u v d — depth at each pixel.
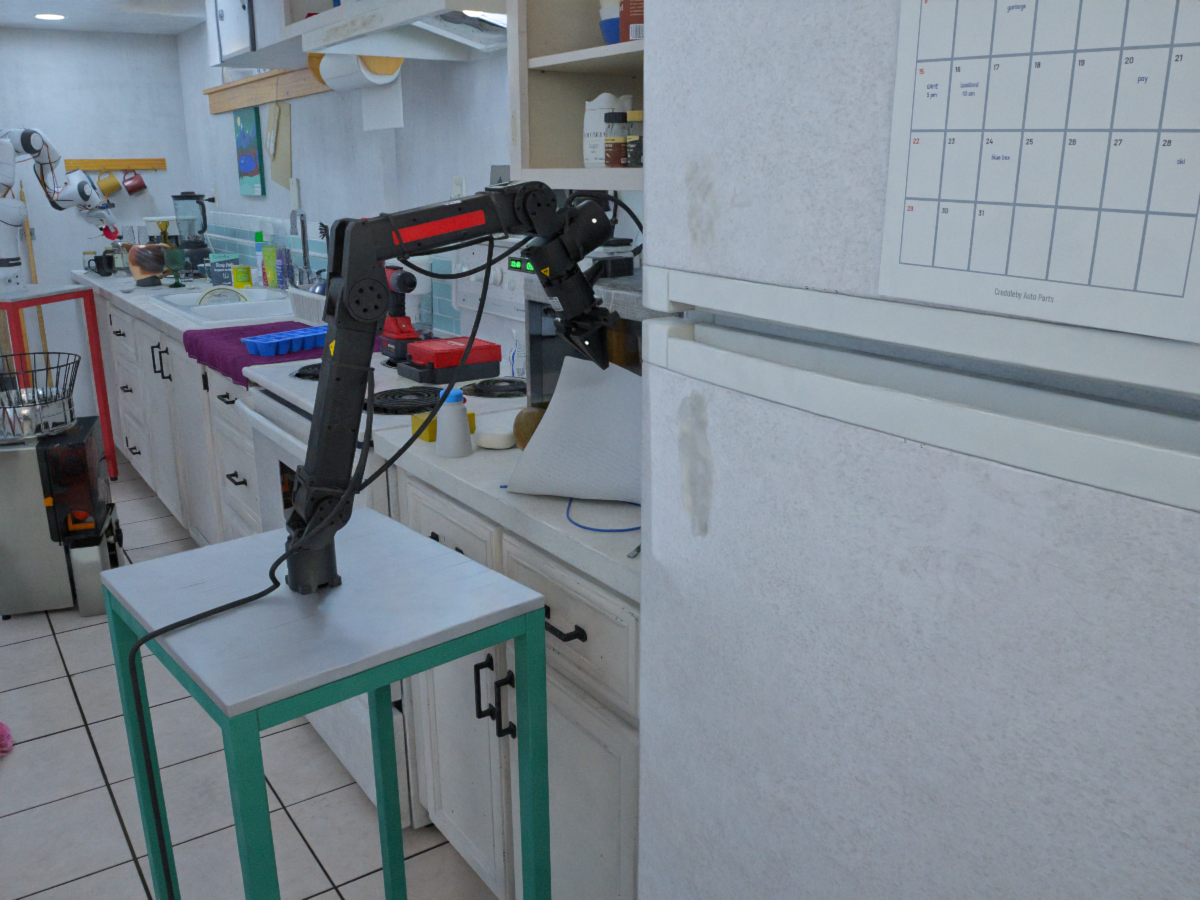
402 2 1.851
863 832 0.773
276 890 1.047
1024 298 0.586
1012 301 0.592
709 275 0.837
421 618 1.157
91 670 2.800
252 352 2.552
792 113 0.719
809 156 0.711
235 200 4.528
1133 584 0.565
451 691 1.785
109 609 1.285
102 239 4.976
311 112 3.561
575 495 1.412
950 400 0.702
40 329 4.847
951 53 0.597
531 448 1.424
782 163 0.736
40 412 3.051
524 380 2.190
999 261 0.595
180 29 4.757
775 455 0.793
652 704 1.029
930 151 0.621
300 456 1.955
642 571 1.010
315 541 1.202
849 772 0.776
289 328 2.976
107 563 3.203
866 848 0.773
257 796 1.009
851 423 0.718
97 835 2.092
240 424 2.677
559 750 1.481
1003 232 0.590
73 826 2.119
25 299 3.947
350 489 1.149
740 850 0.919
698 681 0.940
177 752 2.403
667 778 1.021
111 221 4.621
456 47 2.529
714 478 0.870
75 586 3.109
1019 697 0.638
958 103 0.600
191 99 4.901
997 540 0.632
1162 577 0.551
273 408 2.252
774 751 0.852
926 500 0.672
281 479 2.319
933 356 0.747
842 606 0.754
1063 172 0.554
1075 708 0.607
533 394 1.705
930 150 0.621
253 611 1.174
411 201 2.991
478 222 1.229
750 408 0.811
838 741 0.781
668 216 0.876
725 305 0.820
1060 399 0.632
